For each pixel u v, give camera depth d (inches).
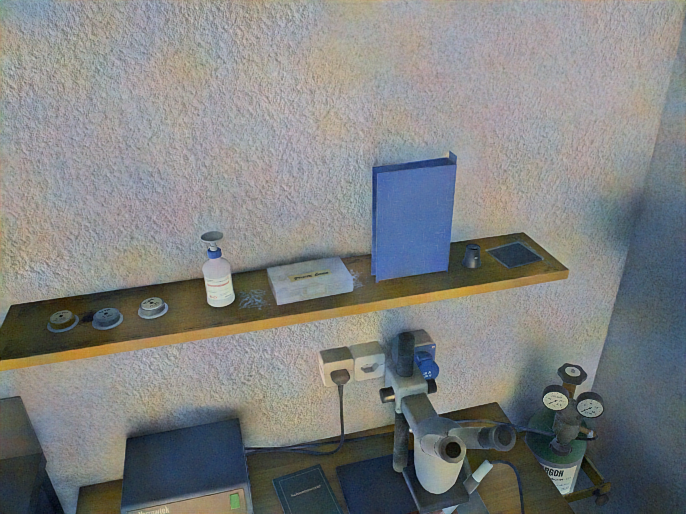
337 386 47.03
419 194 35.58
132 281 37.80
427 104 37.28
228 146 35.19
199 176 35.61
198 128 34.19
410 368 39.84
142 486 38.03
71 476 44.37
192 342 41.32
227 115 34.27
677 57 40.24
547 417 50.40
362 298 36.29
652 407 47.82
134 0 30.03
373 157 38.09
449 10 34.69
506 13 35.69
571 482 51.78
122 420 43.03
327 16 33.03
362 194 39.19
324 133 36.41
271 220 38.34
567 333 51.31
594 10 37.11
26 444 41.43
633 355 49.43
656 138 43.44
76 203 34.38
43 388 39.90
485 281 37.85
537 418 51.35
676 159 41.79
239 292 37.15
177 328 33.71
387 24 34.14
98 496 44.11
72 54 30.46
